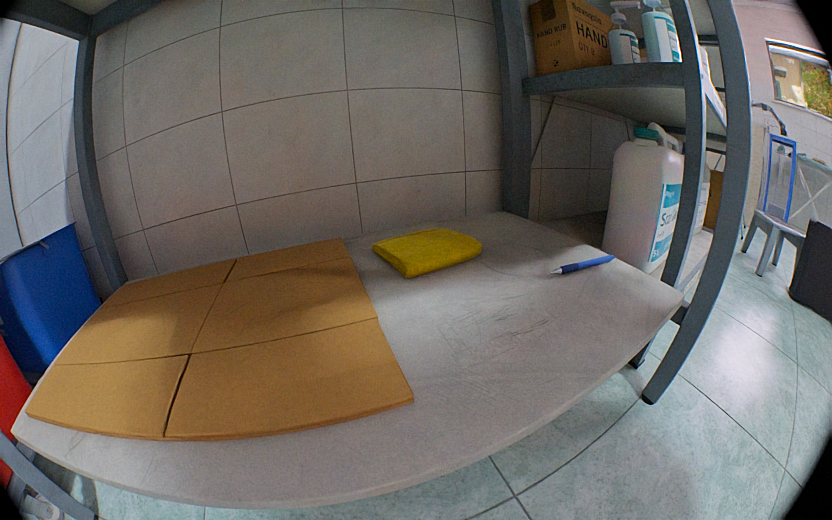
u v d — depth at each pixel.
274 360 0.196
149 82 0.292
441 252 0.364
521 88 0.473
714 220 0.533
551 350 0.196
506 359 0.196
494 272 0.333
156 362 0.174
